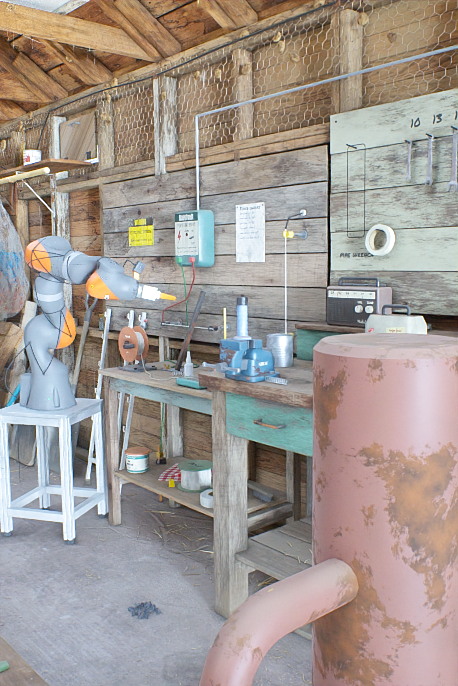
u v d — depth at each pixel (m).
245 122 3.129
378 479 0.303
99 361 4.013
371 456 0.303
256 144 3.030
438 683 0.315
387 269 2.535
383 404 0.298
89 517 3.505
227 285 3.401
